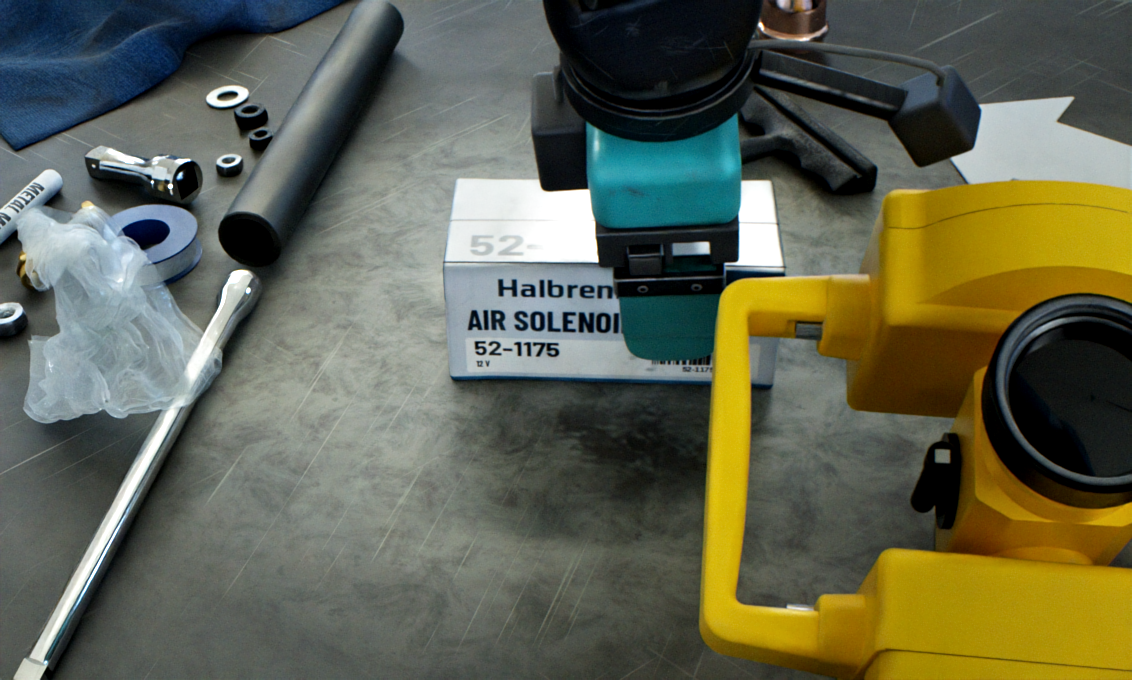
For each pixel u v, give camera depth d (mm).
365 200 729
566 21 451
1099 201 378
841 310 437
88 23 926
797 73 461
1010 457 359
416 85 802
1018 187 389
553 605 522
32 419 658
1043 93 689
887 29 759
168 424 616
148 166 752
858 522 518
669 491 549
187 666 538
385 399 619
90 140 828
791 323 459
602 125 482
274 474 600
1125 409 350
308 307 675
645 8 443
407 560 552
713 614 427
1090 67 699
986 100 693
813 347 588
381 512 573
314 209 732
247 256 706
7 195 803
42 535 603
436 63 816
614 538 538
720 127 469
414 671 515
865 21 770
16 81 883
